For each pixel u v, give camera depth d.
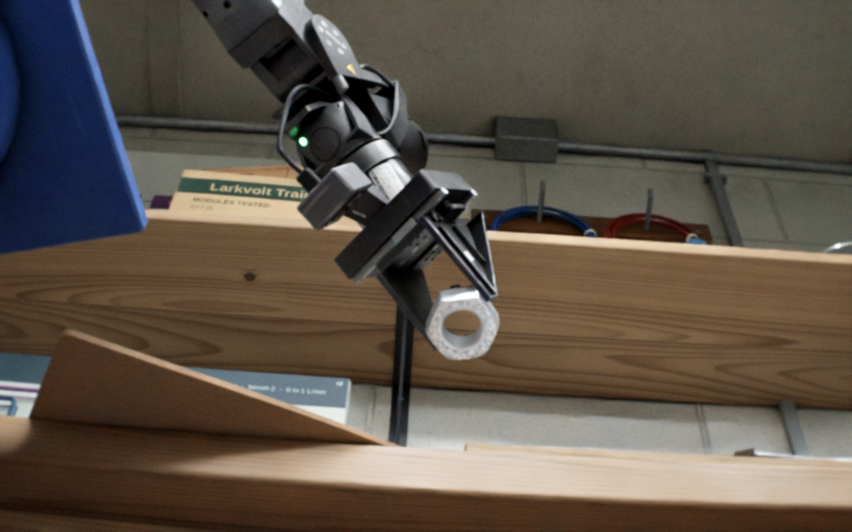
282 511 0.671
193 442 0.680
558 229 1.904
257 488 0.662
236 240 1.498
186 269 1.522
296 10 1.024
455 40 2.083
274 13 1.004
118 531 0.672
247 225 1.487
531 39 2.077
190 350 1.585
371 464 0.674
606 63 2.095
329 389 1.415
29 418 0.688
